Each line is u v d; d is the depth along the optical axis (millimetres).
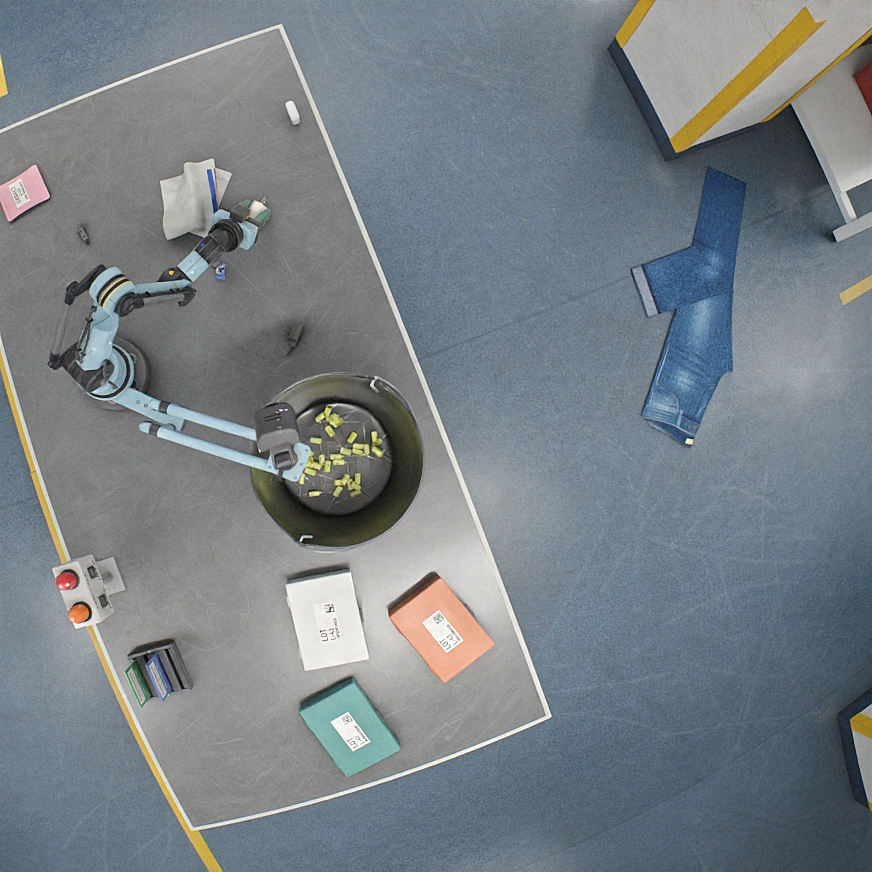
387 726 1471
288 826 2171
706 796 2162
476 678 1513
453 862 2134
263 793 1451
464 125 2671
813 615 2308
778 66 1869
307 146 1749
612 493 2418
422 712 1497
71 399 1629
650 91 2570
